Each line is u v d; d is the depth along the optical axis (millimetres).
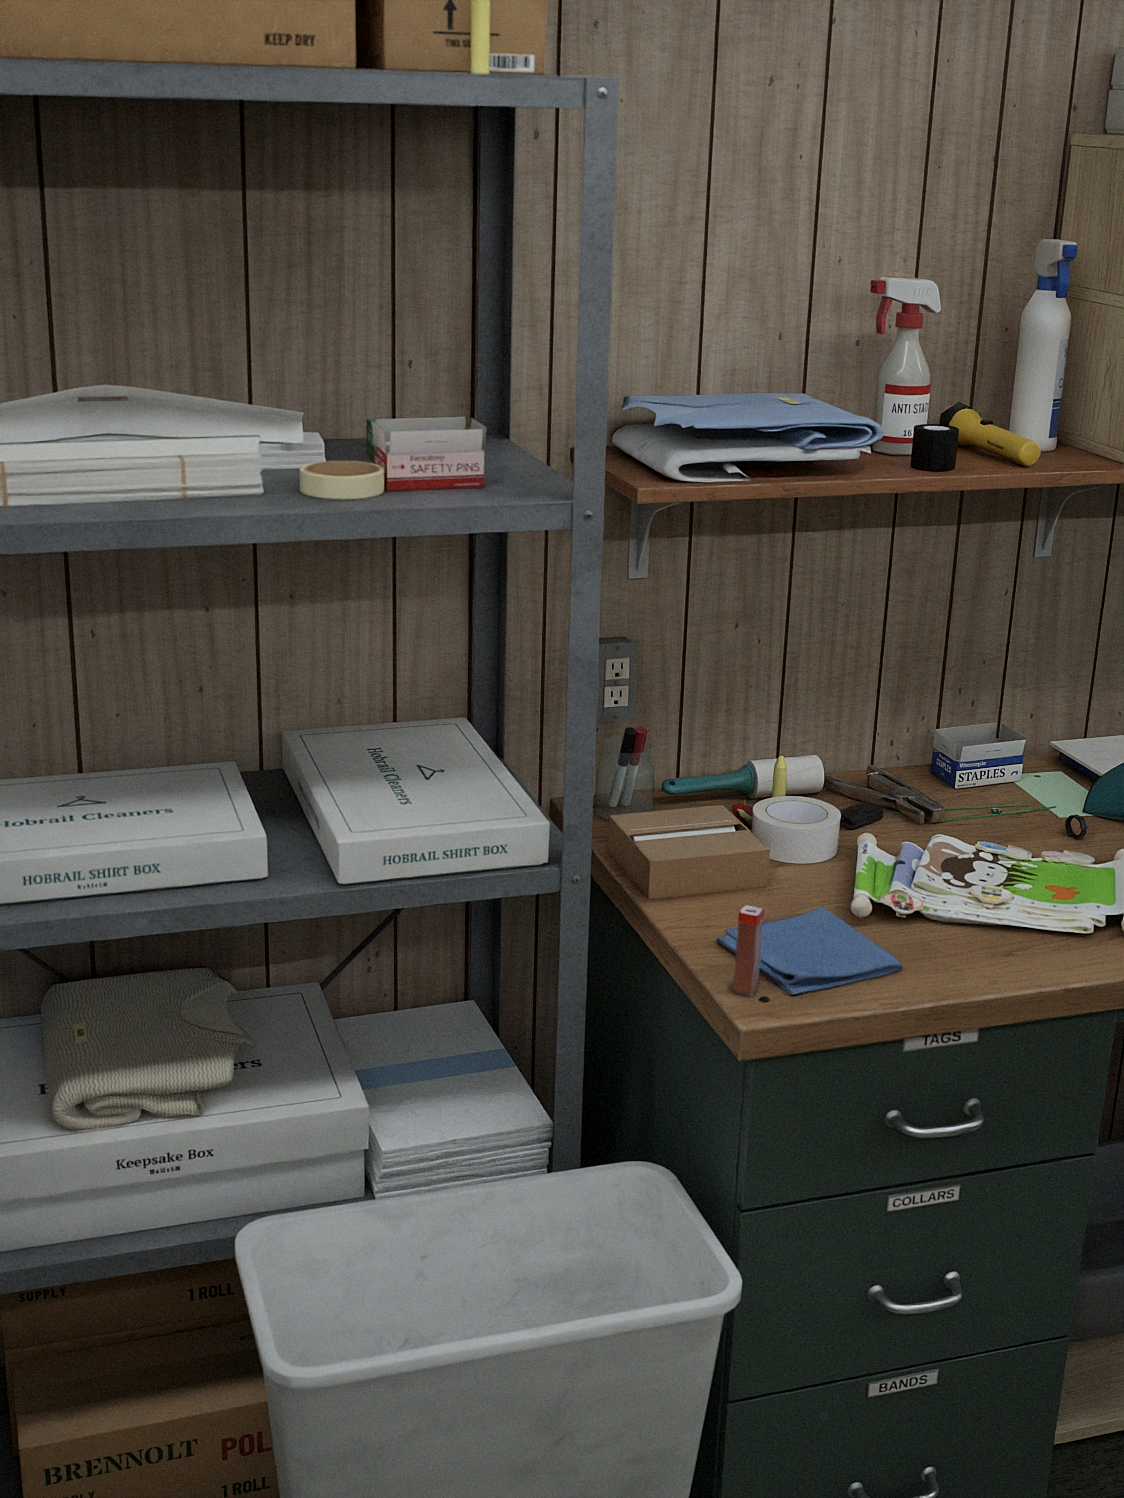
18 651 2257
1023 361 2423
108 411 2114
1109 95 2435
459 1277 2119
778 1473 2201
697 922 2165
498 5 1856
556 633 2467
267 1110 2165
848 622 2597
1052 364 2401
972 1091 2092
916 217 2423
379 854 2049
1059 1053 2113
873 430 2259
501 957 2609
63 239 2114
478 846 2084
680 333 2378
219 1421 2259
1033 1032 2090
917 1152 2098
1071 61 2415
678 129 2288
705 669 2553
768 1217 2064
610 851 2346
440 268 2256
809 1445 2201
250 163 2148
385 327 2260
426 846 2064
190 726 2355
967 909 2194
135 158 2108
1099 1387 2468
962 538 2607
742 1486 2190
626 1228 2171
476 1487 1933
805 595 2562
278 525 1882
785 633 2575
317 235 2198
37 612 2248
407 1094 2324
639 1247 2176
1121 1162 2809
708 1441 2206
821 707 2630
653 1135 2312
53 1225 2115
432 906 2548
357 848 2038
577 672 2037
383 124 2179
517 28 1869
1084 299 2436
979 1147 2124
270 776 2365
